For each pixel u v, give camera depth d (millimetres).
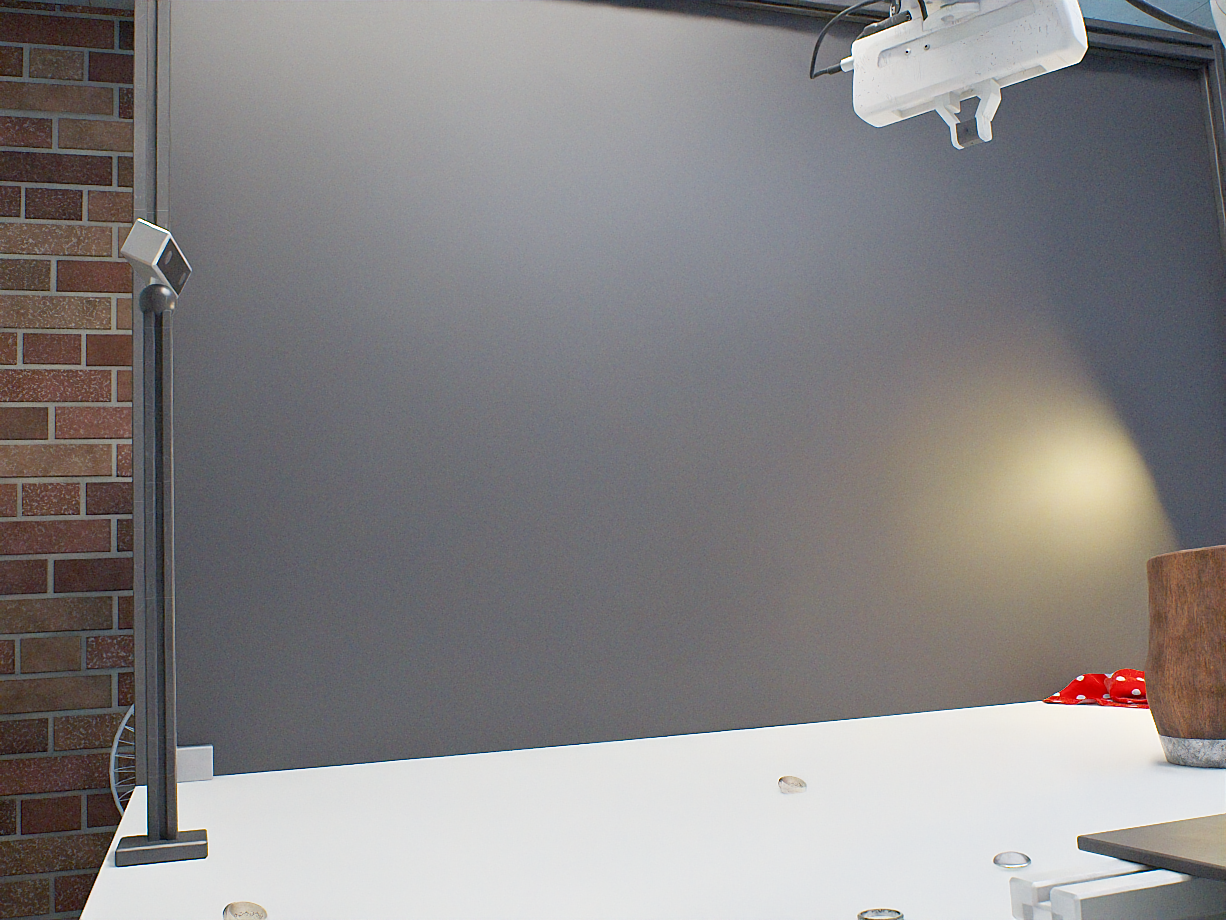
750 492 1605
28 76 2472
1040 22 975
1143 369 1857
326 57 1497
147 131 1382
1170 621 1000
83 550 2375
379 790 1145
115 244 2479
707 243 1636
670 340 1598
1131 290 1871
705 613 1560
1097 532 1784
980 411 1745
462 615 1456
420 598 1442
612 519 1536
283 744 1367
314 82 1488
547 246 1559
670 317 1603
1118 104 1917
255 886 724
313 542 1410
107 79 2516
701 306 1620
